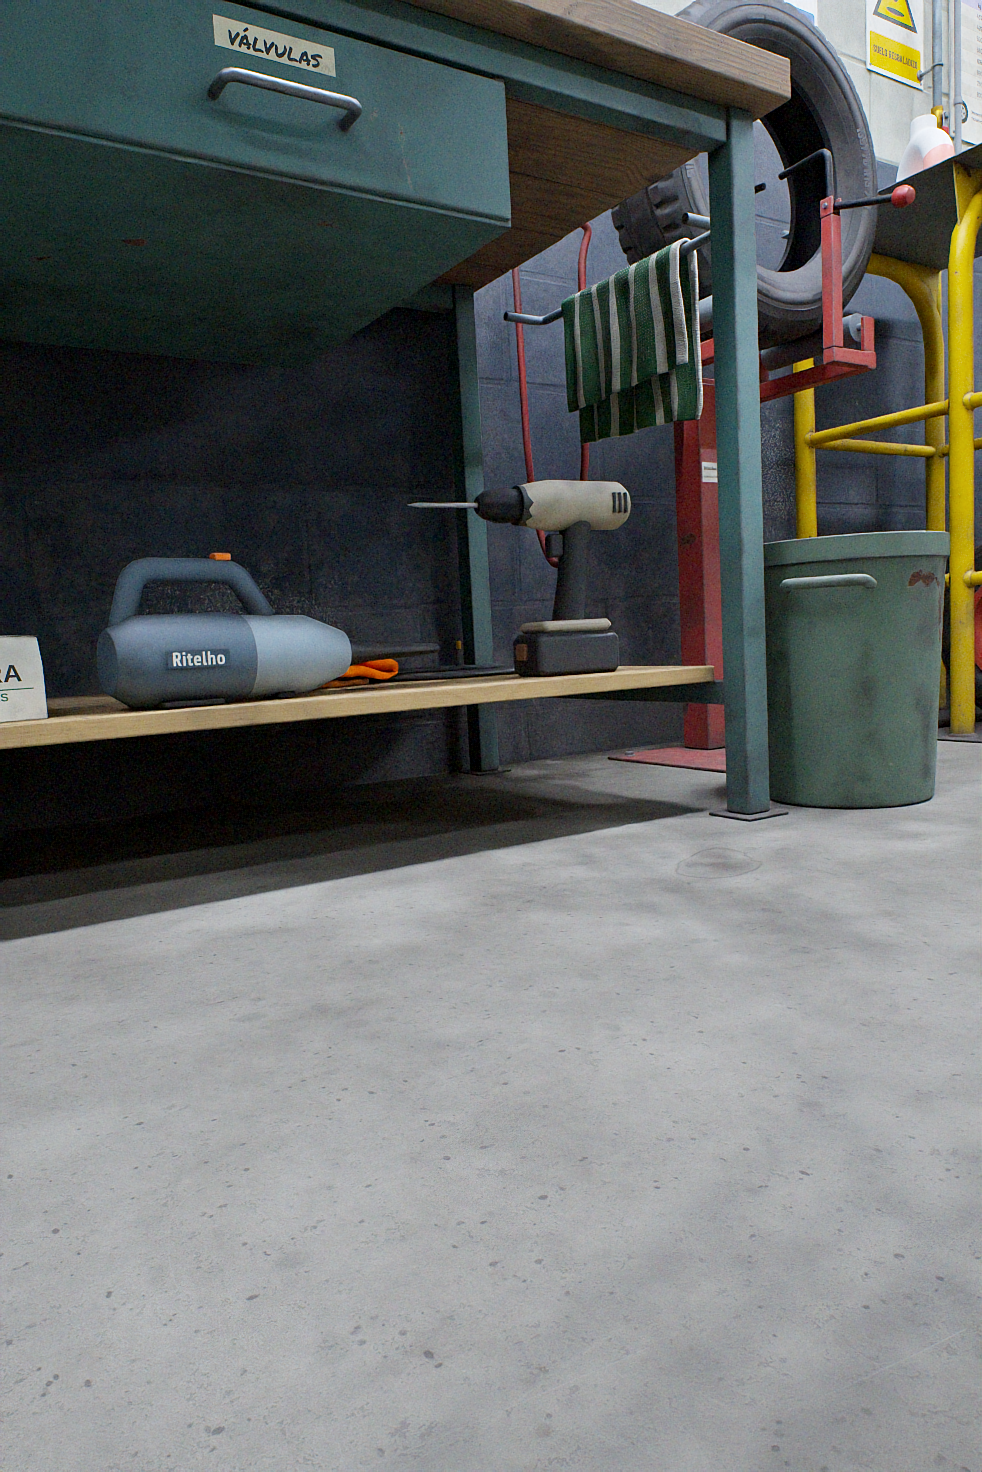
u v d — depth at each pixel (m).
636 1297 0.364
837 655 1.237
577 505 1.193
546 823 1.280
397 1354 0.341
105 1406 0.325
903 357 2.434
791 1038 0.582
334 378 1.657
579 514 1.199
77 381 1.448
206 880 1.064
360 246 1.044
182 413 1.530
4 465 1.404
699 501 1.839
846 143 1.742
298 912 0.916
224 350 1.380
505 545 1.855
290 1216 0.427
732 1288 0.366
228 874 1.087
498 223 1.008
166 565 0.941
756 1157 0.454
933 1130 0.470
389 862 1.103
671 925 0.814
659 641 2.070
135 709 0.964
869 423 1.993
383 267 1.106
